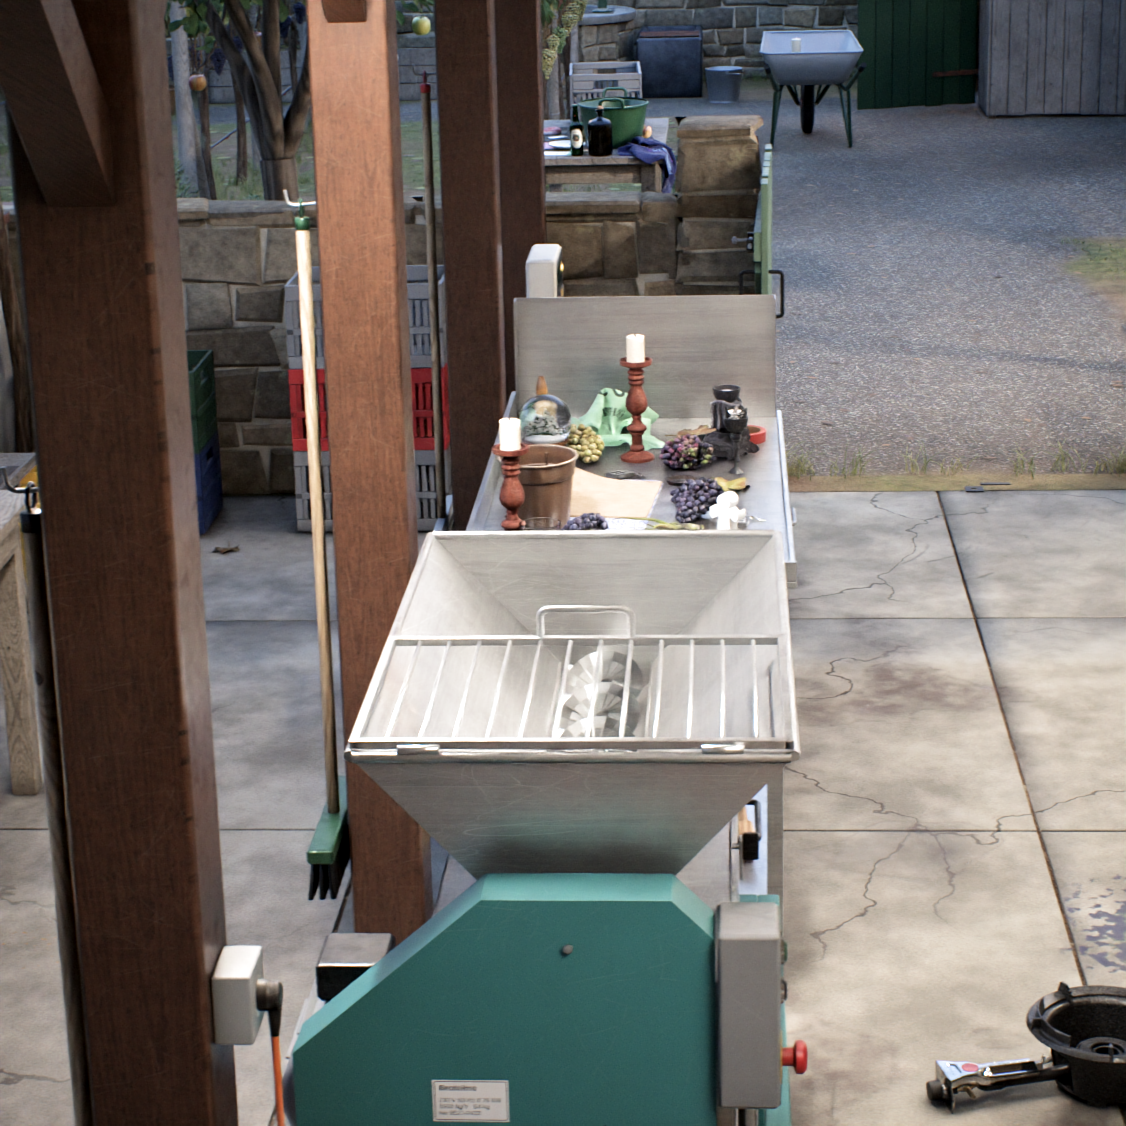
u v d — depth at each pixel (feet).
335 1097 10.095
